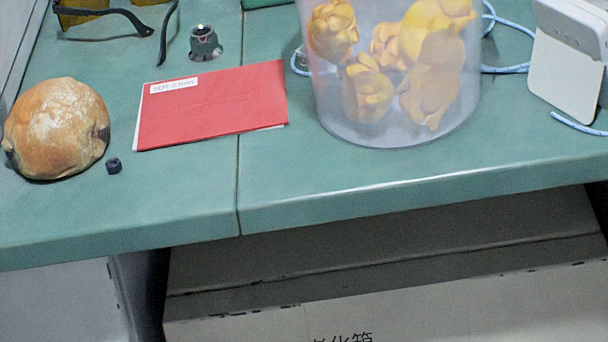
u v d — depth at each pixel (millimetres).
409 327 1047
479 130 930
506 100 960
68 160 958
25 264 922
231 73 1066
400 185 892
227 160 955
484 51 1031
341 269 1061
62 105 960
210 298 1055
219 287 1069
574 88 915
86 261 966
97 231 907
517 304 1036
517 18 1070
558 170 888
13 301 986
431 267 1039
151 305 1117
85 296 986
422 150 921
